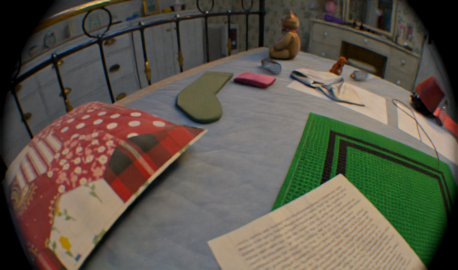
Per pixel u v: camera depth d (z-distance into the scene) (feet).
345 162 1.002
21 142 2.772
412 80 3.806
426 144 1.133
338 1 5.087
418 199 0.746
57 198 0.522
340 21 4.858
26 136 2.878
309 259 0.621
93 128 0.801
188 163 1.032
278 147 1.121
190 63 6.302
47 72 2.852
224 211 0.814
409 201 0.750
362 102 1.569
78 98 3.812
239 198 0.864
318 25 4.949
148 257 0.642
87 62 3.642
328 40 5.032
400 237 0.611
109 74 4.264
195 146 1.135
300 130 1.247
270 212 0.792
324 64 2.516
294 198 0.842
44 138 0.728
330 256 0.618
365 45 4.350
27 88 2.543
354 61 5.004
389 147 1.096
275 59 2.529
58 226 0.465
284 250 0.660
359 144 1.121
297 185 0.897
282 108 1.462
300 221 0.750
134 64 4.725
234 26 6.440
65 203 0.525
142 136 0.815
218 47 6.962
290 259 0.630
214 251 0.675
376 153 1.052
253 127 1.271
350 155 1.044
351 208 0.773
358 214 0.744
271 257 0.642
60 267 0.405
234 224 0.767
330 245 0.654
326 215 0.761
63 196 0.536
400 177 0.885
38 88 2.824
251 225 0.752
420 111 1.625
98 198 0.601
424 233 0.585
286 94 1.654
